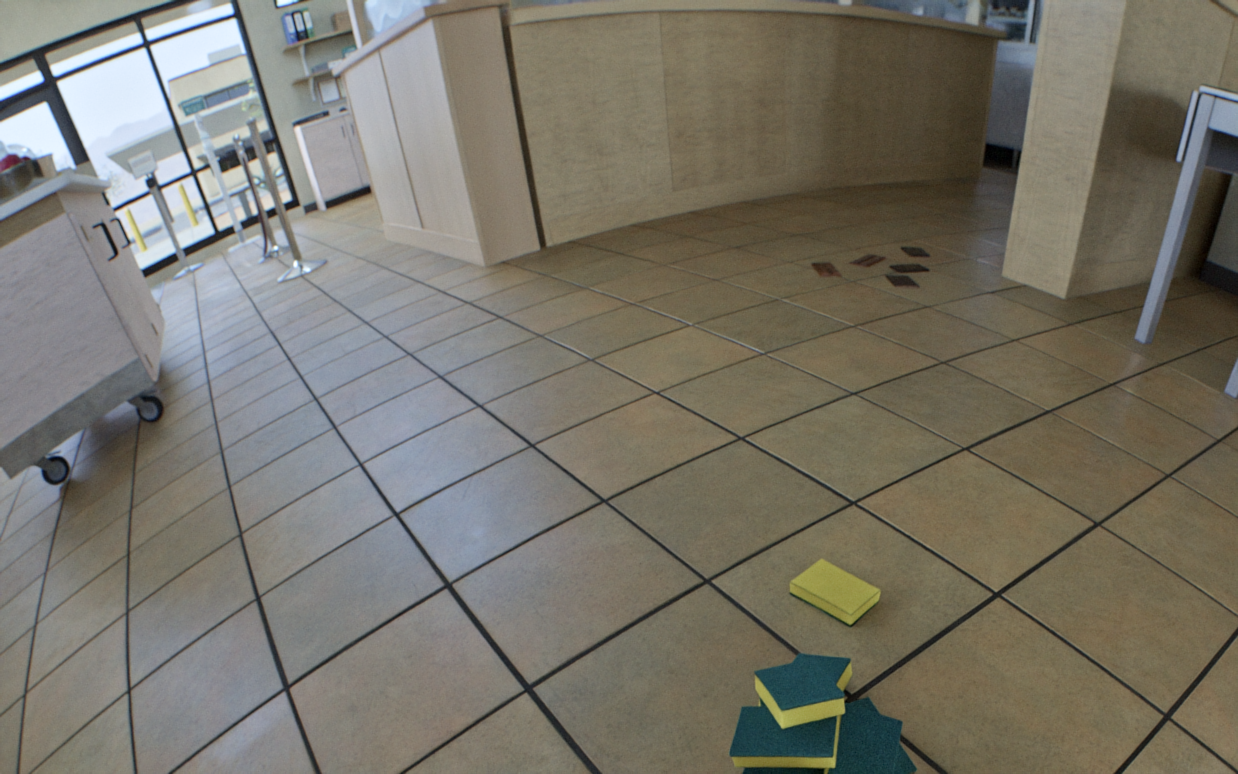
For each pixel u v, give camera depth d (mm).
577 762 800
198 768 781
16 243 835
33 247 881
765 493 1112
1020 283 1902
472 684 867
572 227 2199
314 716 835
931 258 2020
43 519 1282
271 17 2773
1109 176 1534
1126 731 844
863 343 1508
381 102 1838
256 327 2033
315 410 1420
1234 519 1145
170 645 927
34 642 957
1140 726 849
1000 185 3196
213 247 3949
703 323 1586
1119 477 1195
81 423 1313
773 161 2520
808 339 1520
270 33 2878
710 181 2421
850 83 2387
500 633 922
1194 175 1218
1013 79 3222
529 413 1306
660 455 1186
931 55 2466
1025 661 906
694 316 1619
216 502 1192
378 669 884
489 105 1617
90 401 1299
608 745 815
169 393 1716
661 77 1909
